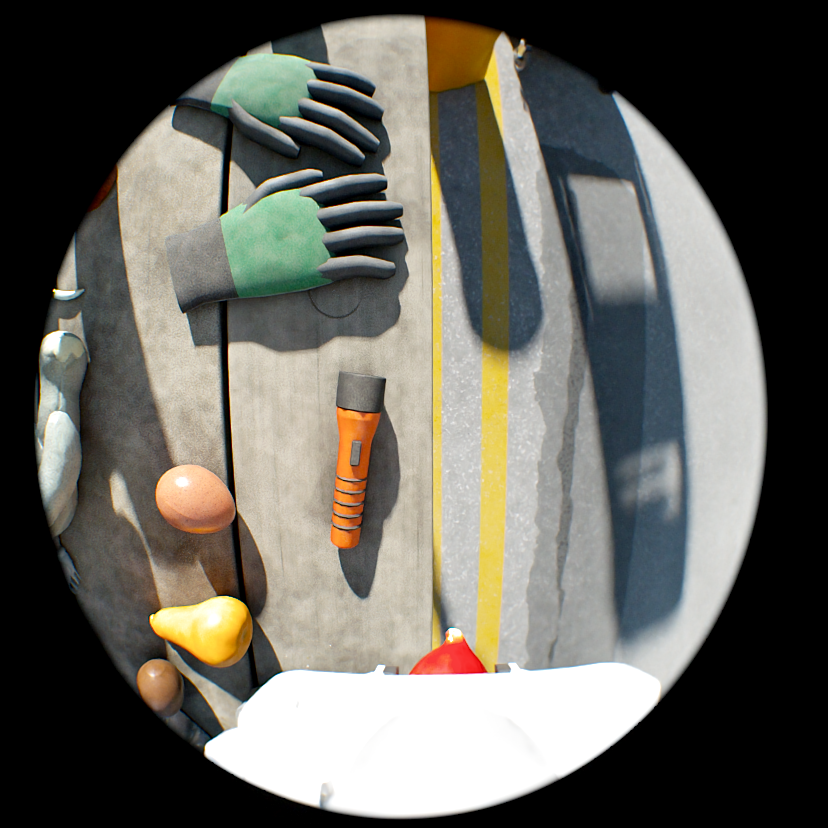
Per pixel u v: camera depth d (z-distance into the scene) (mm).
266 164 315
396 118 337
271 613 354
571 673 153
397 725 88
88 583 308
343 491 325
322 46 311
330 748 107
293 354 338
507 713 125
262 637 354
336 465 356
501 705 133
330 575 365
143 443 314
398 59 331
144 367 309
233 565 343
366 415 313
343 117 301
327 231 317
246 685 355
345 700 141
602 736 96
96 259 287
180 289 295
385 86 331
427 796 54
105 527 311
